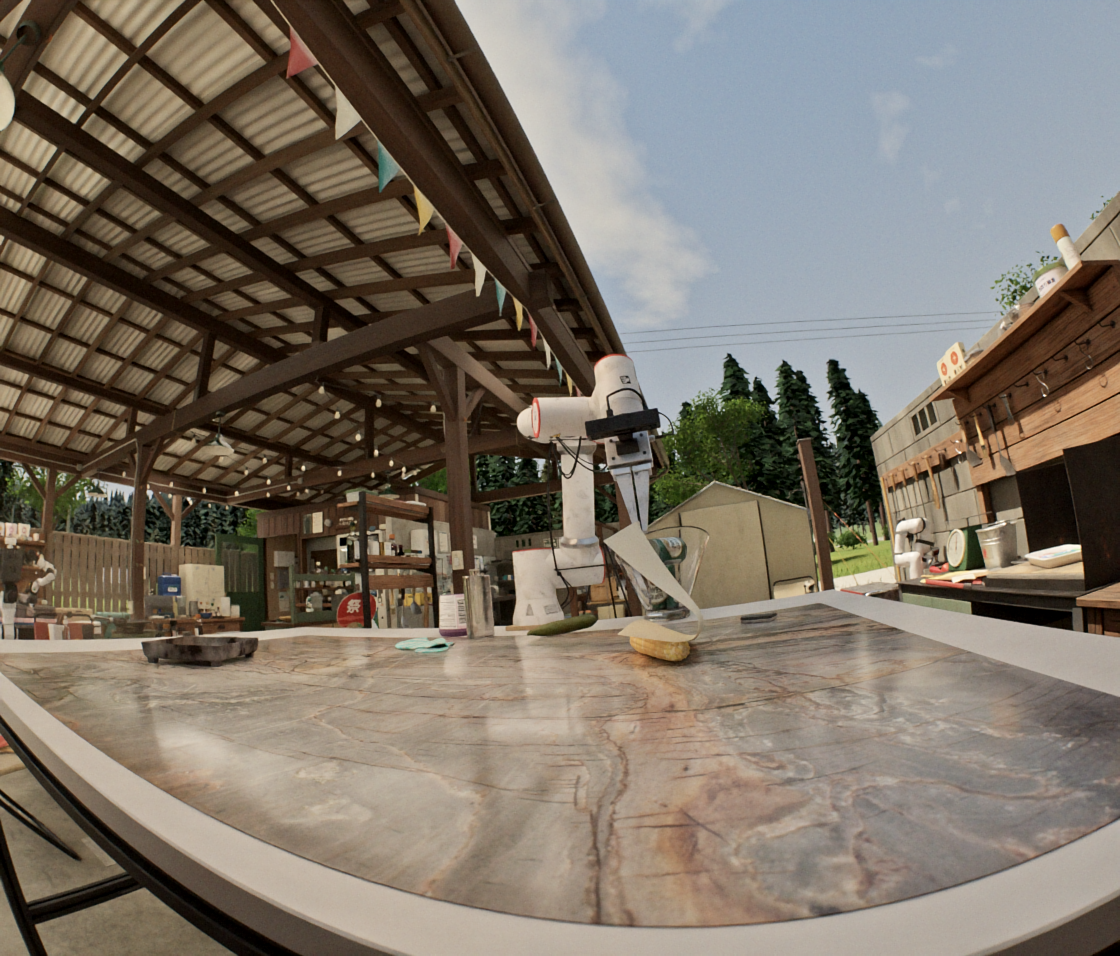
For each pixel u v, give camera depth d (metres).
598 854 0.176
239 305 3.899
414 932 0.122
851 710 0.294
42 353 3.053
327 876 0.154
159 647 0.668
